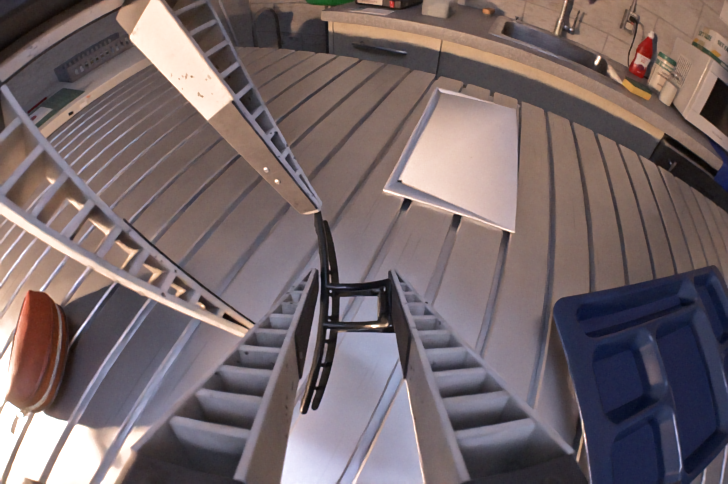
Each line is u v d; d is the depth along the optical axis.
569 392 0.196
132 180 0.348
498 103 0.488
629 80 0.632
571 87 0.724
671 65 0.616
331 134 0.402
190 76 0.100
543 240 0.296
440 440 0.054
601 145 0.435
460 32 0.753
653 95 0.702
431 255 0.283
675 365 0.189
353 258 0.280
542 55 0.702
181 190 0.334
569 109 0.775
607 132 0.746
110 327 0.221
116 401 0.180
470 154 0.378
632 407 0.167
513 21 0.997
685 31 0.595
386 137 0.400
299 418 0.192
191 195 0.329
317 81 0.513
